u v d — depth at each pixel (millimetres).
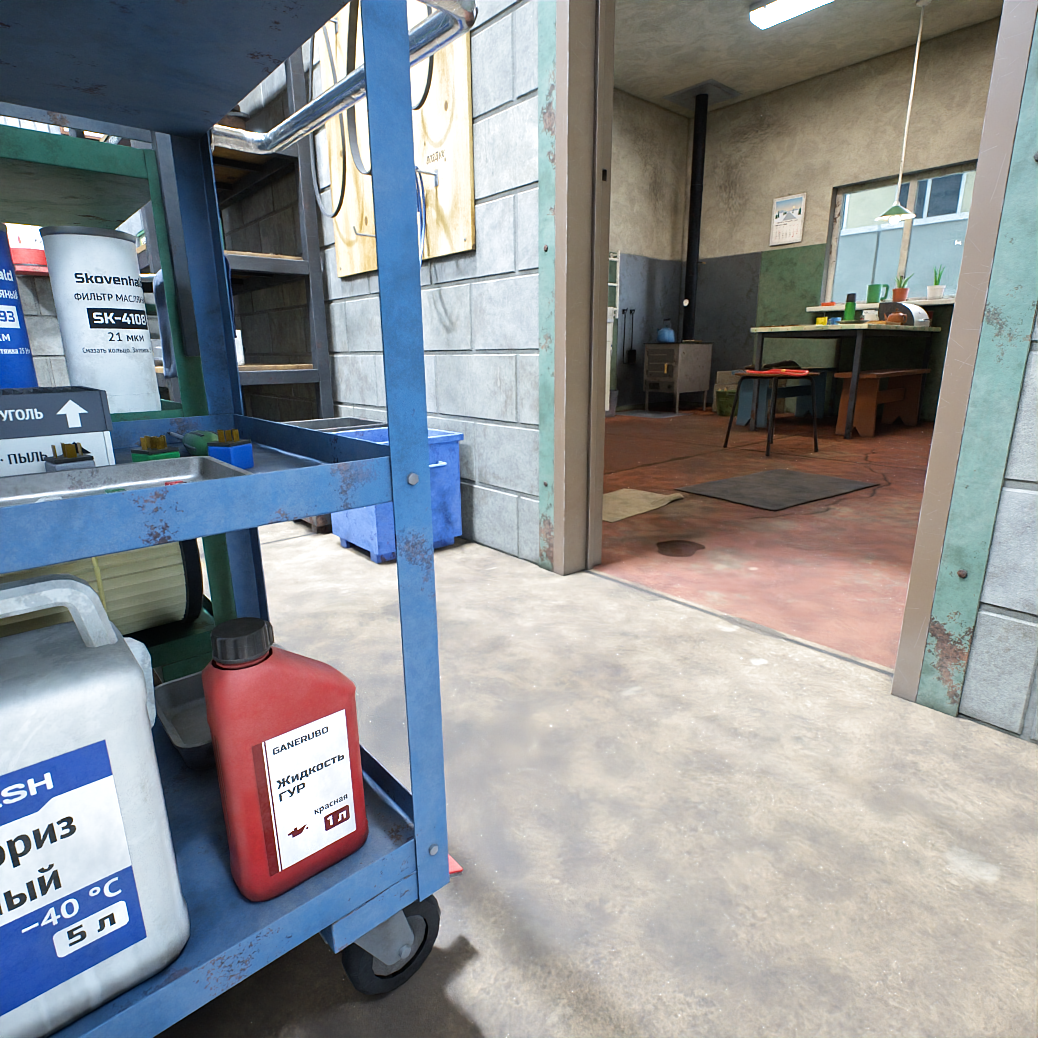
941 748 954
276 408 3088
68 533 324
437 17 454
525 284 1617
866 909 682
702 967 620
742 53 4848
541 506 1719
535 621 1419
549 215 1506
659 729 1010
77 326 807
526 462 1740
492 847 773
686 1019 572
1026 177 847
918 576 1036
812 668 1197
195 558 924
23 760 362
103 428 555
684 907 687
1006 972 612
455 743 979
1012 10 827
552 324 1564
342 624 1414
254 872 490
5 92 564
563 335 1541
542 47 1431
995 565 956
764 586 1612
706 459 3481
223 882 521
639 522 2224
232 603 941
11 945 375
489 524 1922
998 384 911
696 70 5135
